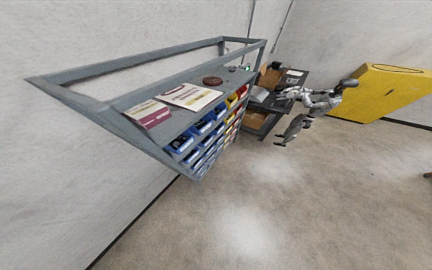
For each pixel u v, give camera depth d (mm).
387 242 1169
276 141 2045
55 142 418
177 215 1303
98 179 634
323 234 1206
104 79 435
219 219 1282
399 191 1500
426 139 2113
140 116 403
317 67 2243
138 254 1095
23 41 279
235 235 1193
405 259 1090
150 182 1083
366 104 2026
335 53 1986
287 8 1561
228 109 874
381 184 1558
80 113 403
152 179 1084
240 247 1134
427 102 1978
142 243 1146
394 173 1665
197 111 522
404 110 2193
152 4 433
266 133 1796
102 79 431
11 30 262
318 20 1782
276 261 1073
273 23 1446
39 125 367
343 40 1833
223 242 1157
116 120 243
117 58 420
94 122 459
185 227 1233
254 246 1140
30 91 323
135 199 1031
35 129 365
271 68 2141
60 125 405
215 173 1638
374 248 1139
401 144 2028
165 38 531
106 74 432
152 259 1074
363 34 1705
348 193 1478
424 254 1114
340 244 1156
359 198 1440
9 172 369
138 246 1131
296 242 1162
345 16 1649
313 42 1995
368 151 1920
